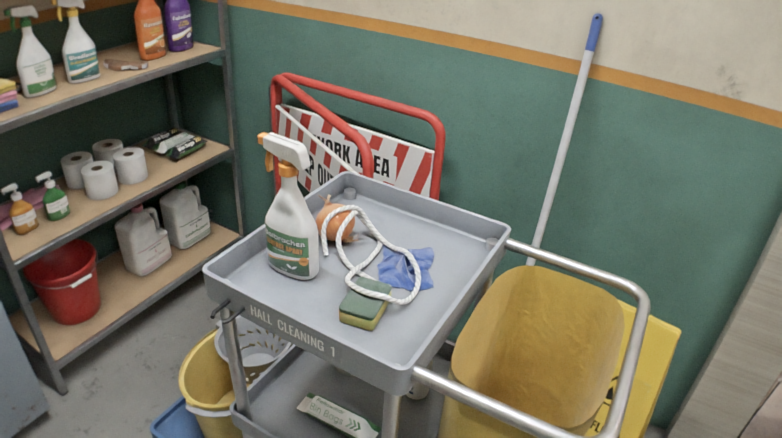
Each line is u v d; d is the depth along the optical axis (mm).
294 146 871
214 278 902
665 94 1338
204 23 2052
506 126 1609
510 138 1620
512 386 1226
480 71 1573
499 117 1608
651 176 1450
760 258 1369
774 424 1807
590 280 1692
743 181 1325
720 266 1453
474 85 1603
